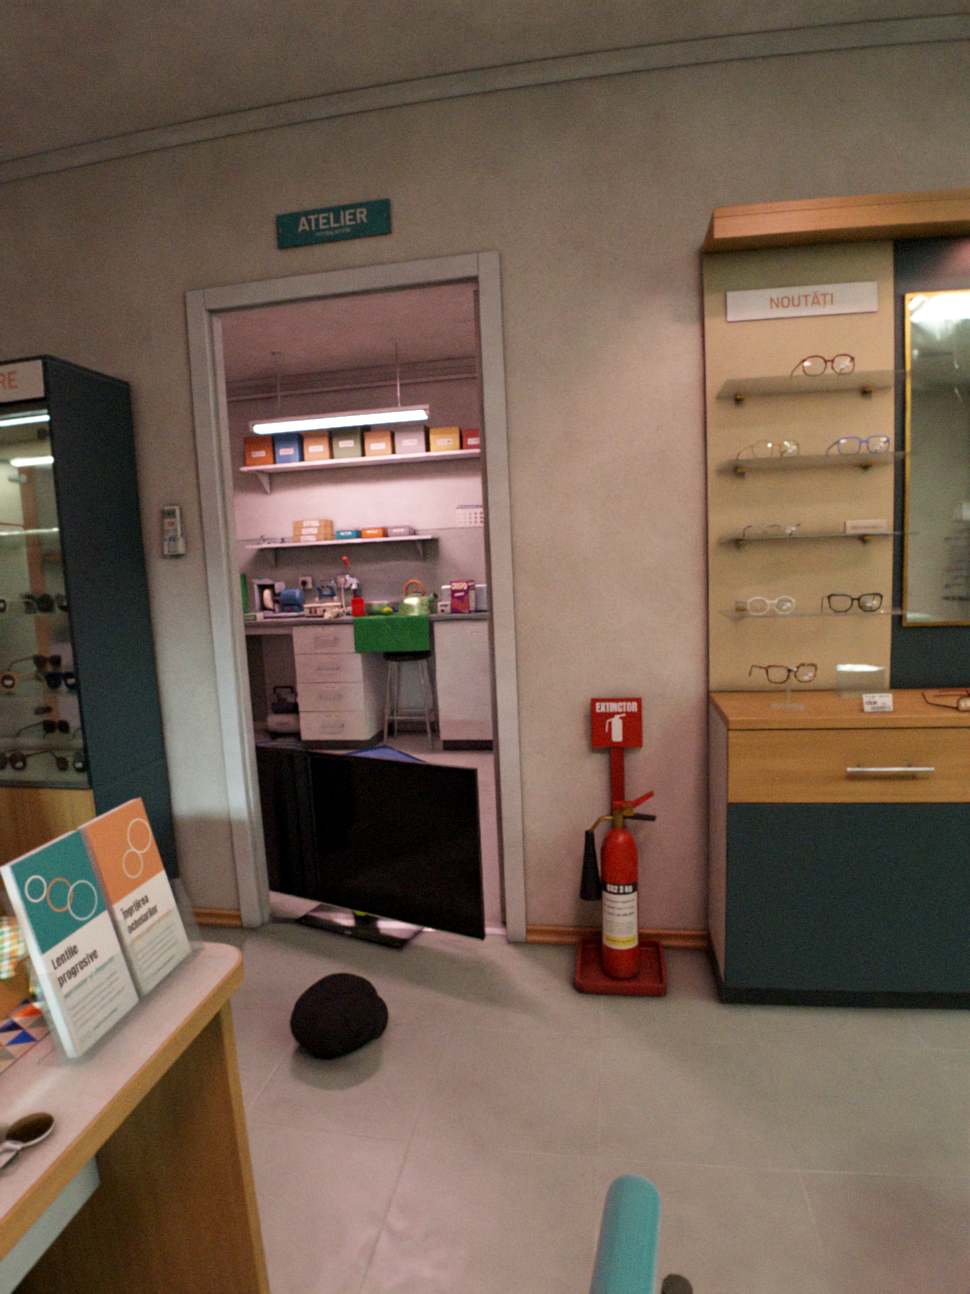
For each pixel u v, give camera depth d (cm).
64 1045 70.2
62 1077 68.6
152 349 226.1
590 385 205.6
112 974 77.2
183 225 218.9
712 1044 177.2
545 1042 181.7
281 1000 204.4
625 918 203.6
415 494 511.1
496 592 217.2
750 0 169.8
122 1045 73.5
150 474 232.1
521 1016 193.0
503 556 215.4
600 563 212.1
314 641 476.3
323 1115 159.1
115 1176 98.5
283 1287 118.0
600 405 205.9
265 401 520.1
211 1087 93.1
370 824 239.0
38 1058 71.4
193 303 220.6
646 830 220.8
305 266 214.4
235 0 163.2
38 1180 56.0
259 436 500.4
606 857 203.3
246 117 208.9
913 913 175.4
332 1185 139.7
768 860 179.7
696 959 216.3
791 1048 173.7
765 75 186.3
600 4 170.9
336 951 230.5
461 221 205.1
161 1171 96.8
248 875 244.9
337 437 491.7
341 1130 154.5
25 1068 69.8
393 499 514.3
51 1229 89.3
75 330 229.7
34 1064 70.5
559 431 208.8
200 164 215.3
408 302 377.8
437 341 448.6
